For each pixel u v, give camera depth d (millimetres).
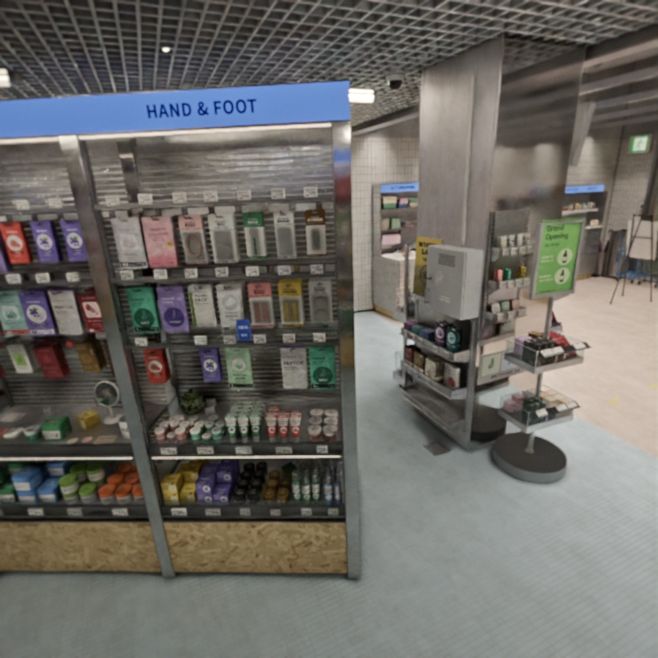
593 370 4042
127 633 1790
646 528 2208
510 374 2826
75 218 1814
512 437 2901
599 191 7272
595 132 7150
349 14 1739
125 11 1627
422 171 2832
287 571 1983
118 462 2239
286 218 1501
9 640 1782
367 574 2015
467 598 1877
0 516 1945
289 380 1723
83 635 1790
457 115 2442
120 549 1982
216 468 1962
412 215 6116
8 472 2068
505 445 2816
